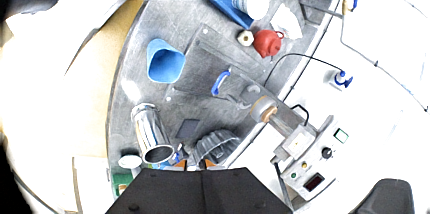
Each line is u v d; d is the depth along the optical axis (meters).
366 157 0.371
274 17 0.460
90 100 0.776
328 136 0.266
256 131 0.784
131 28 0.632
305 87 0.667
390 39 0.365
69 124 0.641
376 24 0.426
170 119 0.421
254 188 0.069
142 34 0.240
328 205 0.398
